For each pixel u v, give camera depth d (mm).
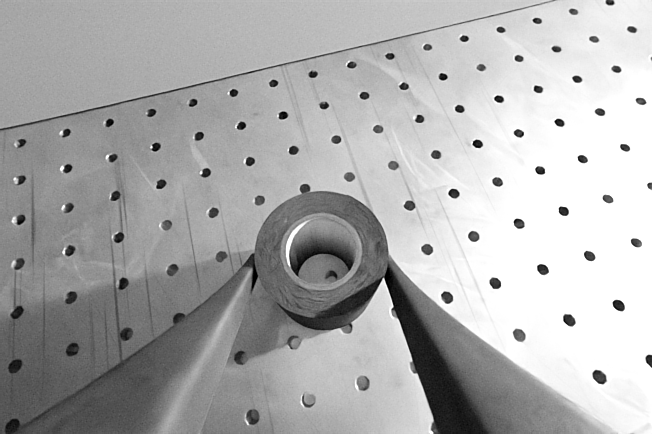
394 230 189
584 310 173
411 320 101
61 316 177
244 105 220
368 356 168
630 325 170
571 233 186
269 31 206
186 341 85
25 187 203
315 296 130
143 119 218
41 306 179
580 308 173
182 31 191
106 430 59
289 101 220
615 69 226
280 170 203
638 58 225
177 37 194
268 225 140
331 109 217
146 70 207
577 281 177
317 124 214
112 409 64
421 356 91
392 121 213
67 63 190
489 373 74
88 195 201
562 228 187
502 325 171
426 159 204
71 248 194
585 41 231
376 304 176
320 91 222
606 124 209
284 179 201
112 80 207
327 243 169
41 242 191
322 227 150
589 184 196
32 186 204
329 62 230
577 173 198
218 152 208
